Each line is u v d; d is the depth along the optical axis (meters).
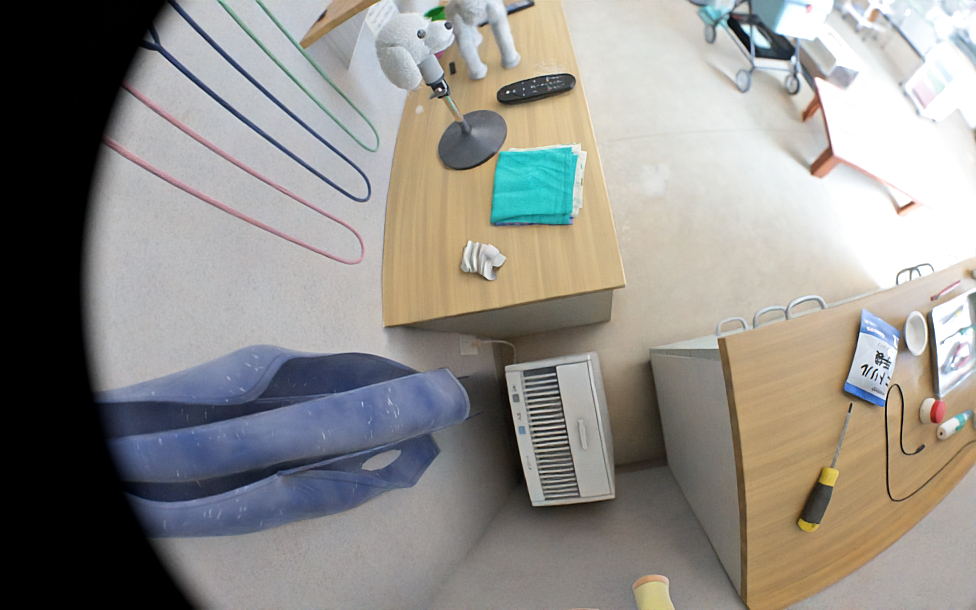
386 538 0.333
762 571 0.286
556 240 0.540
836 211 1.283
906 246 1.224
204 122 0.116
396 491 0.416
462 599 0.362
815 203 1.296
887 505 0.283
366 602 0.207
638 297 1.239
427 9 0.715
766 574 0.283
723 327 1.198
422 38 0.307
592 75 1.508
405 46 0.297
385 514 0.361
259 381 0.169
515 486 0.996
